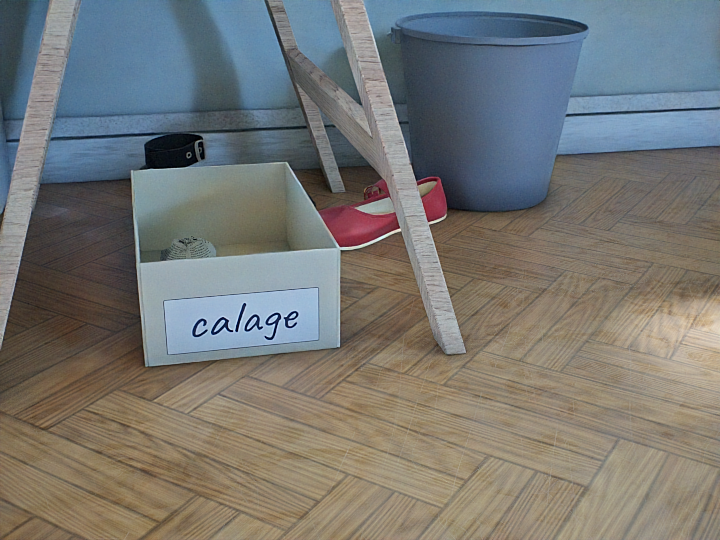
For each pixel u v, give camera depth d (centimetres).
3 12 138.4
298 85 138.5
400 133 85.7
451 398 88.2
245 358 95.1
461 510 72.4
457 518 71.5
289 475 76.4
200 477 76.0
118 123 147.6
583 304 108.5
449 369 93.5
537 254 123.0
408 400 87.8
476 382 91.1
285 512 71.9
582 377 92.3
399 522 71.0
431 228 131.8
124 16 142.6
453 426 83.7
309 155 157.3
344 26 81.7
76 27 141.6
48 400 86.9
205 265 90.5
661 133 172.0
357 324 102.8
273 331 95.0
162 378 91.1
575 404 87.5
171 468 77.1
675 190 149.9
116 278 113.8
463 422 84.3
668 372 93.5
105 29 142.7
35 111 77.3
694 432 83.3
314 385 90.2
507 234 129.9
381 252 123.0
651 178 155.9
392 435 82.2
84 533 69.3
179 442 80.7
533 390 89.8
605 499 74.0
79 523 70.4
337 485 75.2
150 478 75.8
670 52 167.1
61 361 94.0
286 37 135.4
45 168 147.7
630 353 97.2
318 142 142.6
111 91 146.4
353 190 147.7
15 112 144.1
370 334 100.5
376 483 75.6
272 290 93.2
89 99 146.1
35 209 137.1
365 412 85.7
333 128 156.6
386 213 134.9
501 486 75.4
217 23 146.3
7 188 133.7
